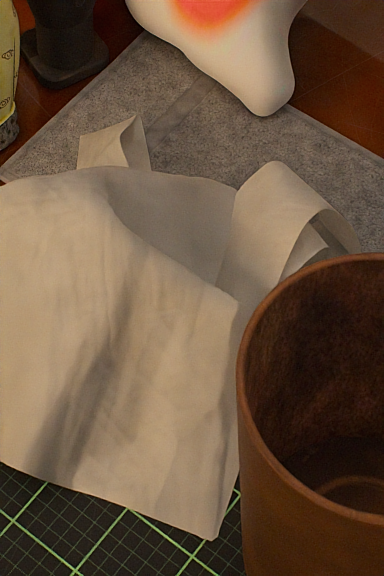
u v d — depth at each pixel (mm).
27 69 1175
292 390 906
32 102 1151
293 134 1129
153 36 1196
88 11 1142
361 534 765
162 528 912
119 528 911
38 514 916
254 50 1093
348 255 869
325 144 1123
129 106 1144
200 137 1125
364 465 936
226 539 908
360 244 1060
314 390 918
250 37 1091
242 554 902
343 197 1089
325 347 901
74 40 1149
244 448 811
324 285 872
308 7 1230
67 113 1138
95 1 1146
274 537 814
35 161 1105
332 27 1215
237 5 1085
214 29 1089
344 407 934
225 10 1085
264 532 823
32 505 920
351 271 872
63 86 1159
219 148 1118
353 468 935
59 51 1152
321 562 795
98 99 1148
